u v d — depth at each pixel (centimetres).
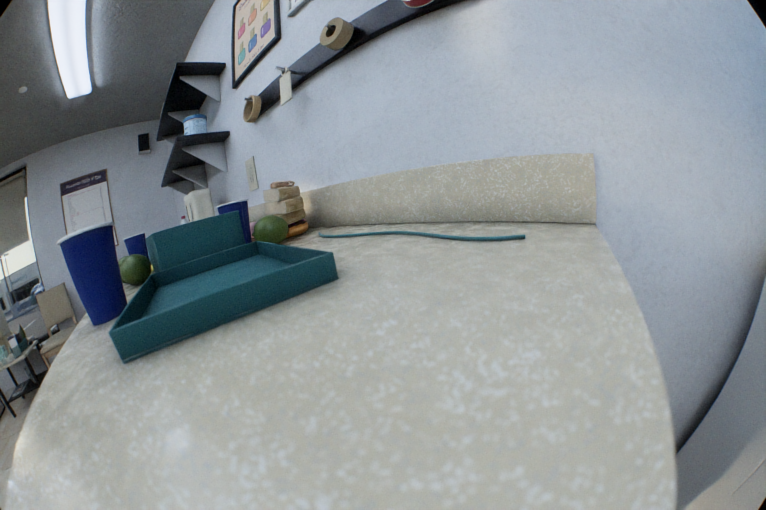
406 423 7.2
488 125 34.5
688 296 19.7
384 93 43.5
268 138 72.0
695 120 12.4
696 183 15.6
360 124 49.4
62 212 121.5
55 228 115.9
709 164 12.9
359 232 46.1
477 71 31.9
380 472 5.5
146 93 136.4
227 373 10.6
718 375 14.0
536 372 8.0
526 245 23.5
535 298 13.3
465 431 6.4
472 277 18.1
